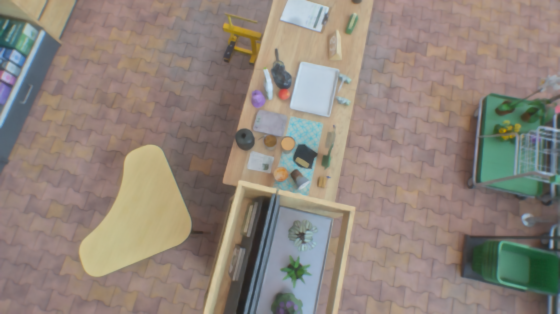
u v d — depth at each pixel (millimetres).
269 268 1650
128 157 2117
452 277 2663
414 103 3038
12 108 2767
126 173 2091
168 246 1981
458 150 2928
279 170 1836
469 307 2609
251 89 2067
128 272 2664
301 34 2166
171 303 2608
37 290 2629
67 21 3179
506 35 3218
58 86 3068
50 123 2978
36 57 2887
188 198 2814
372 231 2751
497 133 2714
